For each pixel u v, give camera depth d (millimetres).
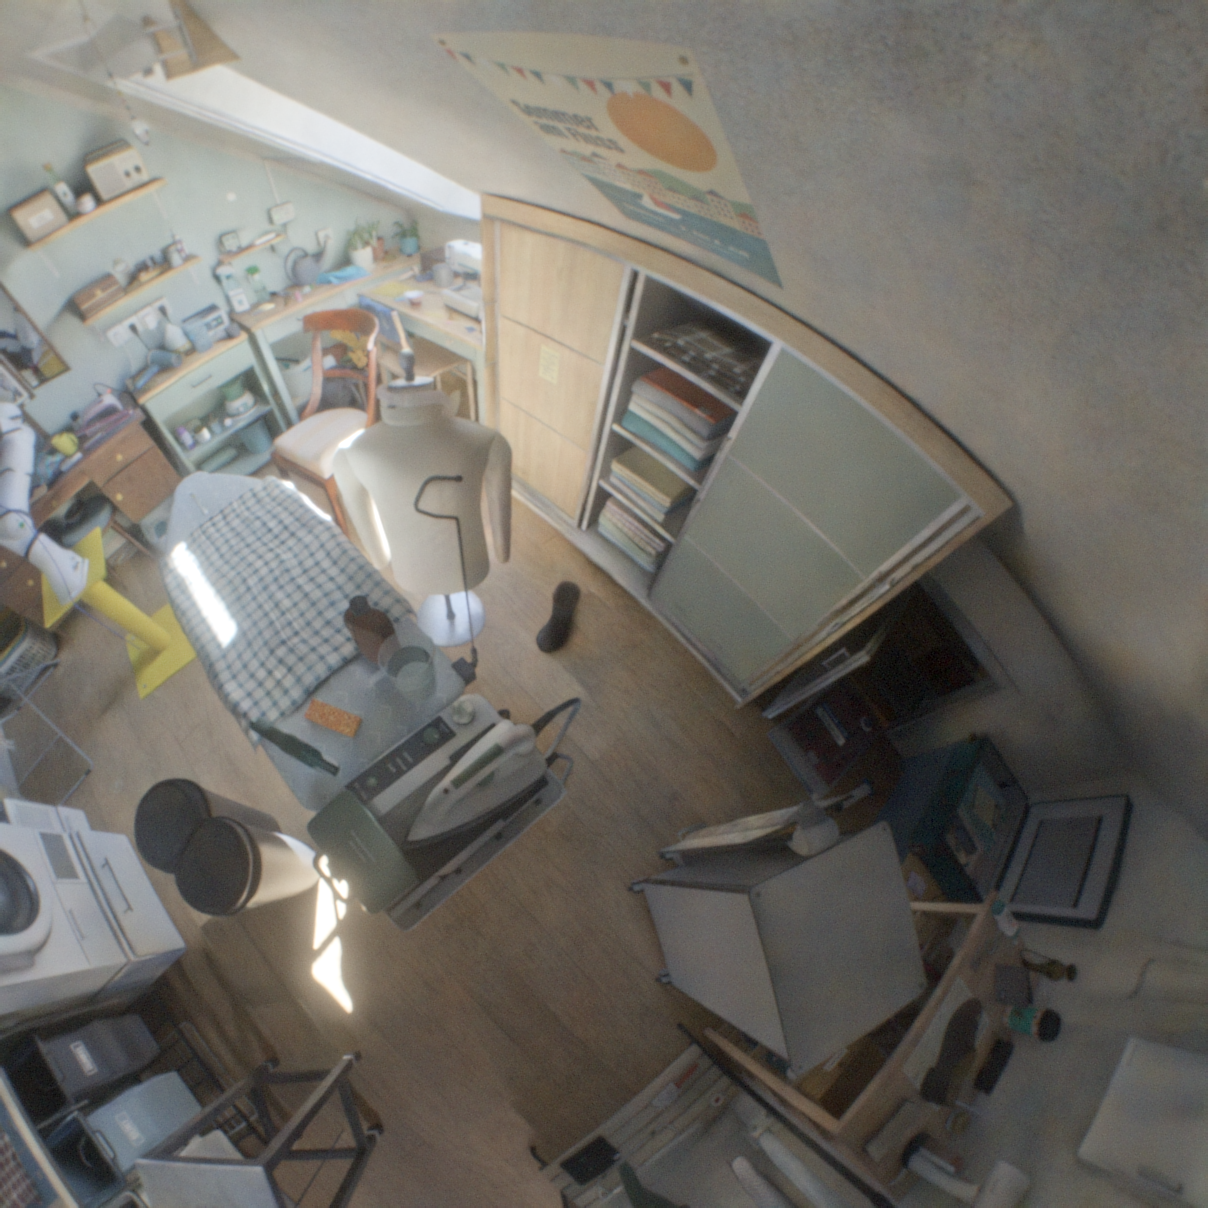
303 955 1567
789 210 275
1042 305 156
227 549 941
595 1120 1443
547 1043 1514
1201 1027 331
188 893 1041
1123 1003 478
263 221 1110
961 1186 484
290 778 824
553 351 1165
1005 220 124
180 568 933
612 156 337
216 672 861
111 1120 866
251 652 878
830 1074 897
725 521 1199
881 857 807
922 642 1769
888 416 591
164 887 1602
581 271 843
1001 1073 640
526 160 458
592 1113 1450
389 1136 1414
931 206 155
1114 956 561
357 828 658
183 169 771
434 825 617
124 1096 980
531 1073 1487
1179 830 563
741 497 1085
